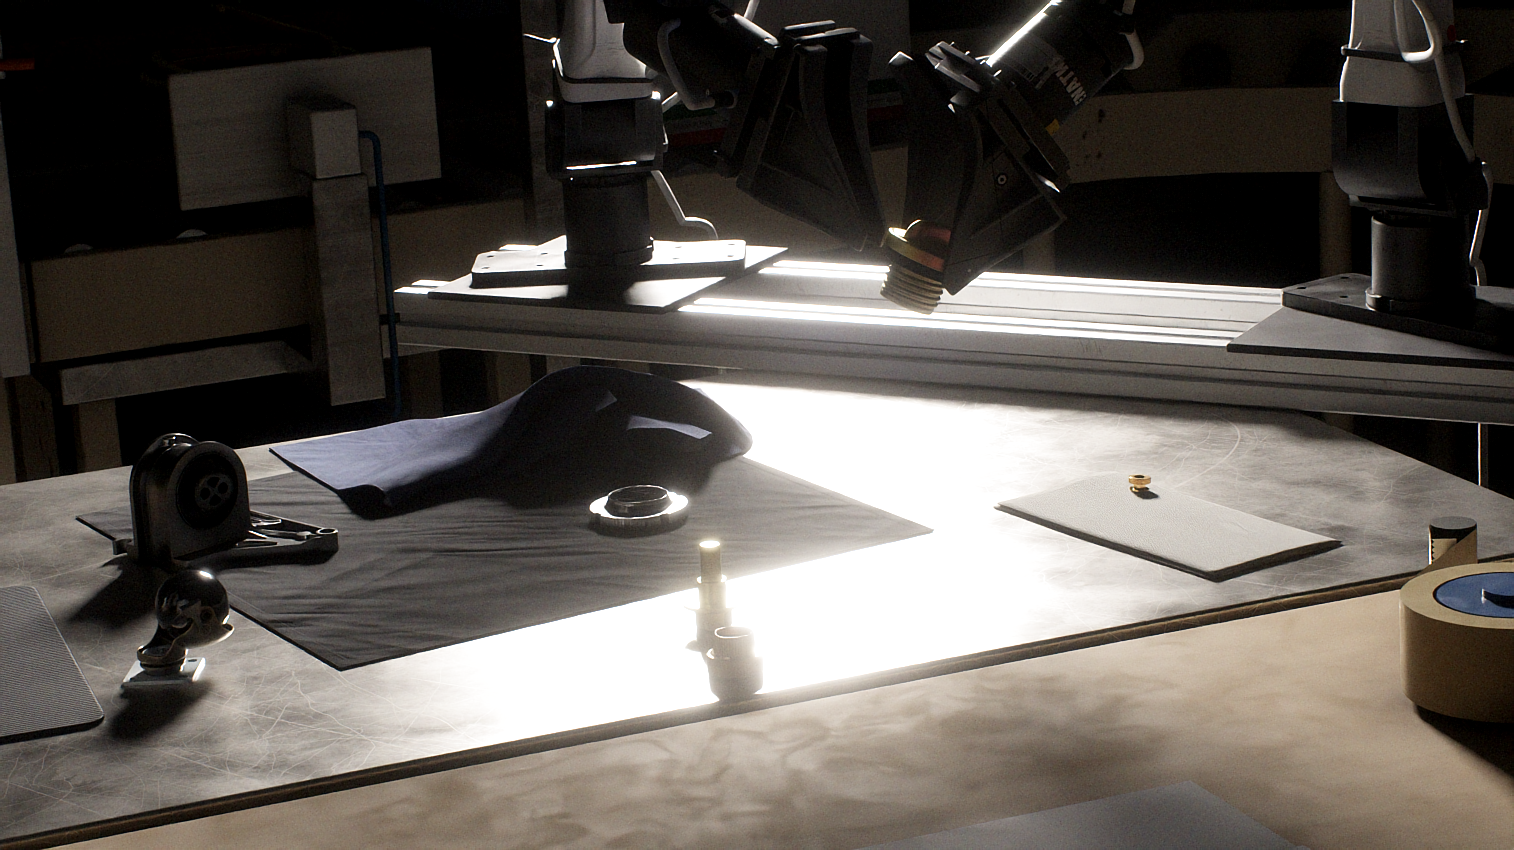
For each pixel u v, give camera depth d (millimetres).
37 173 4235
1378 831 1693
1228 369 2424
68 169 4248
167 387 3888
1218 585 2059
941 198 2193
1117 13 2126
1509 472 5285
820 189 2187
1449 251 2400
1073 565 2110
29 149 4393
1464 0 7952
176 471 2184
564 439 2342
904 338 2529
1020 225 2148
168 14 6591
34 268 3760
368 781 1847
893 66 2164
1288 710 1855
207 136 3783
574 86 2621
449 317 2710
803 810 1756
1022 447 2360
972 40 4653
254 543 2214
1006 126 2099
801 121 2189
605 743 1863
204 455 2212
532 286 2683
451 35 4784
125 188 4099
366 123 3845
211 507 2201
